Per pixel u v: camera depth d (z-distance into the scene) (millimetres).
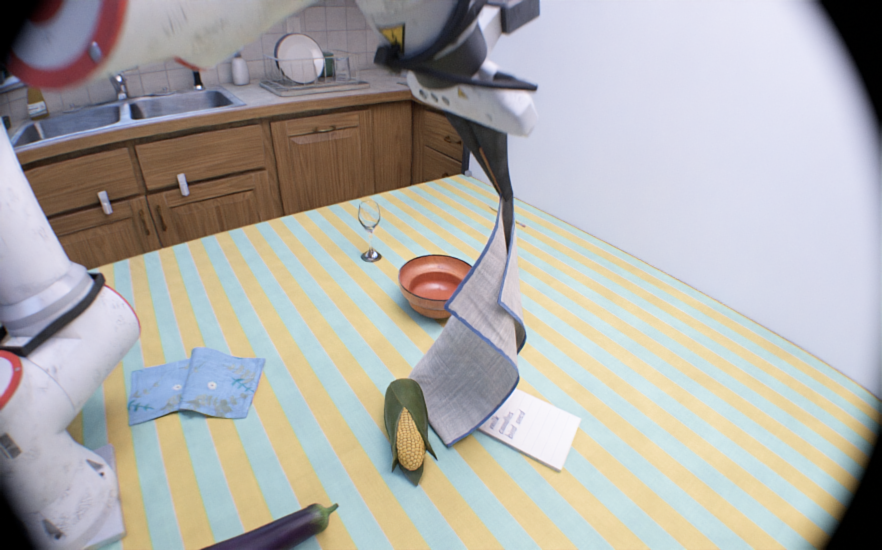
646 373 708
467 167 1465
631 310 856
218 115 1353
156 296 840
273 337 754
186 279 894
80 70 128
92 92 1543
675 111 850
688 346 768
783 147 700
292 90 1642
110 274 899
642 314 846
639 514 501
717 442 589
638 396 665
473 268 451
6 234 366
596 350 754
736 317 845
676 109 847
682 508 505
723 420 623
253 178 1547
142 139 1282
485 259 449
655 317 839
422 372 632
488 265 451
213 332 758
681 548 462
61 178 1169
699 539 470
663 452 577
